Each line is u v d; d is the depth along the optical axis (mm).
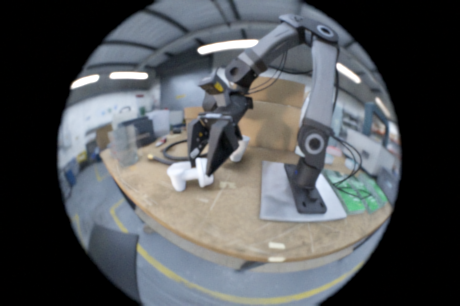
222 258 467
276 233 122
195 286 314
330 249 62
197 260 549
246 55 150
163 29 797
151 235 650
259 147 482
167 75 3069
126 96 2626
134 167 266
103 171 1328
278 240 110
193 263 515
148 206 149
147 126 473
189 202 178
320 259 289
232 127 172
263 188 210
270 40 107
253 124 443
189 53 2218
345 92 1485
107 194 850
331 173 242
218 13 671
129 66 1683
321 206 139
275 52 130
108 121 2122
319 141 136
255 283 359
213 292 284
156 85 3448
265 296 219
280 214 146
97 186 859
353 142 343
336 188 173
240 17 820
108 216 556
